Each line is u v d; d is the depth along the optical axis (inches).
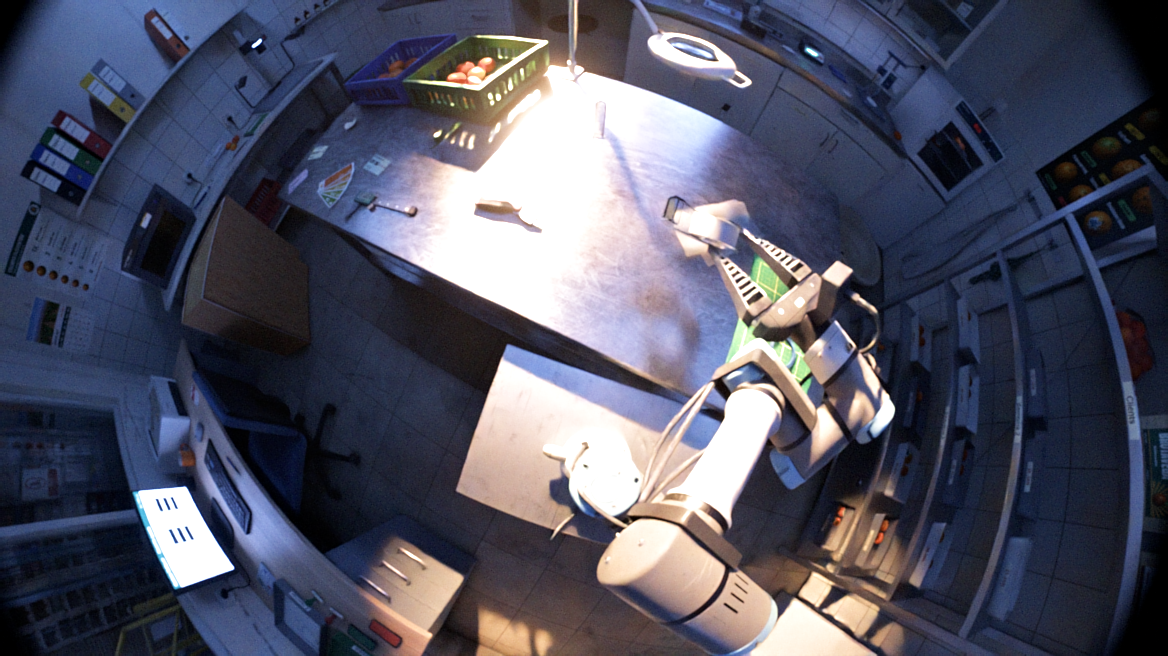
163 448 17.30
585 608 46.17
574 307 22.99
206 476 23.07
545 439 23.04
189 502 17.05
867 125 35.69
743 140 27.46
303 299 58.64
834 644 19.39
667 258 23.87
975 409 17.71
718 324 22.68
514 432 23.15
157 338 29.27
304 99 51.78
